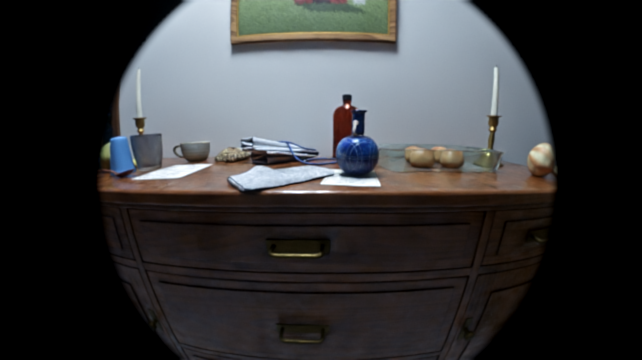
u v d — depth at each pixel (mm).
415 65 725
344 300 396
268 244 361
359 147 391
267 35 684
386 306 401
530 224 359
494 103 572
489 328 433
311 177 390
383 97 755
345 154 401
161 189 326
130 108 751
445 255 372
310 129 784
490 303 408
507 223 357
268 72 731
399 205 327
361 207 330
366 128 784
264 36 684
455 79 735
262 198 323
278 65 726
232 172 470
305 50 713
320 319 409
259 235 359
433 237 362
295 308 401
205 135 787
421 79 738
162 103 751
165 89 738
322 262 373
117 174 407
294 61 723
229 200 324
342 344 430
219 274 386
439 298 399
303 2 657
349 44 708
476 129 783
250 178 354
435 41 701
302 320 410
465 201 326
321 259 371
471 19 671
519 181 391
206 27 683
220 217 355
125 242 371
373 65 727
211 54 710
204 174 448
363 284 391
